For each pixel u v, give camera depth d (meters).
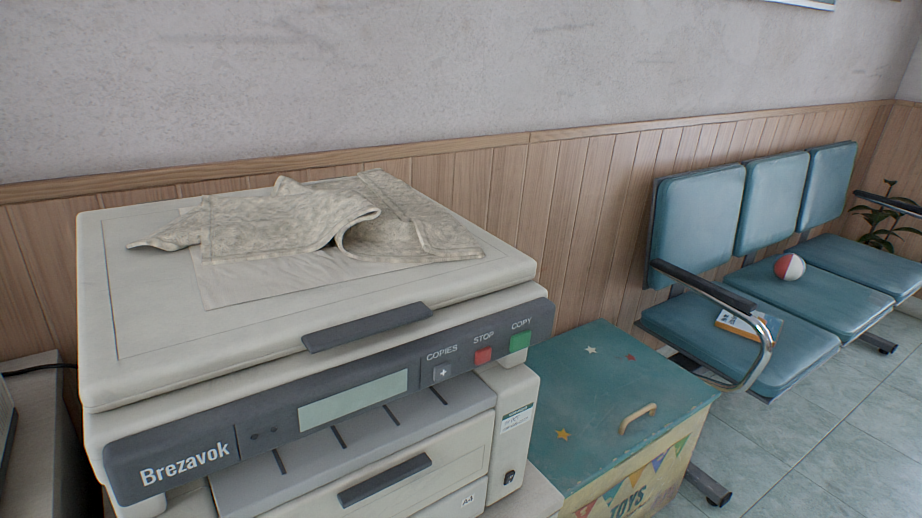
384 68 0.860
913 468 1.588
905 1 2.006
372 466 0.498
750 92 1.584
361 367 0.429
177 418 0.365
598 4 1.077
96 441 0.339
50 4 0.587
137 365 0.364
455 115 0.981
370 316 0.454
